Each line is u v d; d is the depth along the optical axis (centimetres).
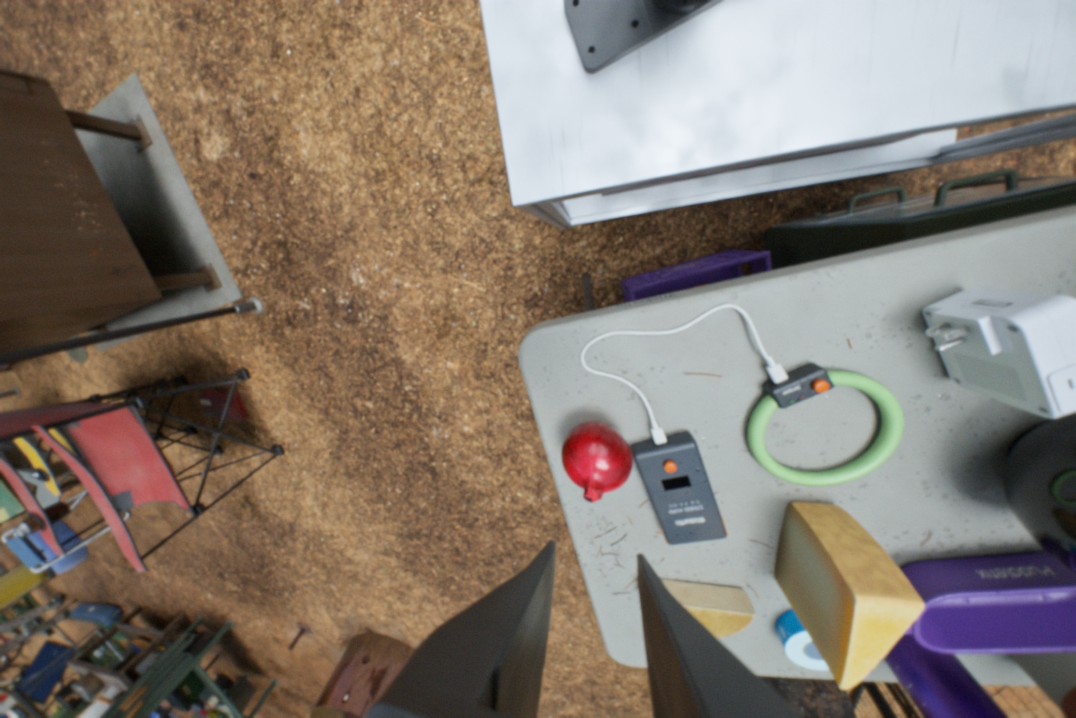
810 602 30.0
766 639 39.8
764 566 36.4
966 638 30.1
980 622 30.6
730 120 25.7
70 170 96.2
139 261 109.0
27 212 86.4
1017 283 23.5
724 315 28.8
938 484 29.4
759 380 29.9
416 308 118.7
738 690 5.7
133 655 266.2
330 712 194.7
